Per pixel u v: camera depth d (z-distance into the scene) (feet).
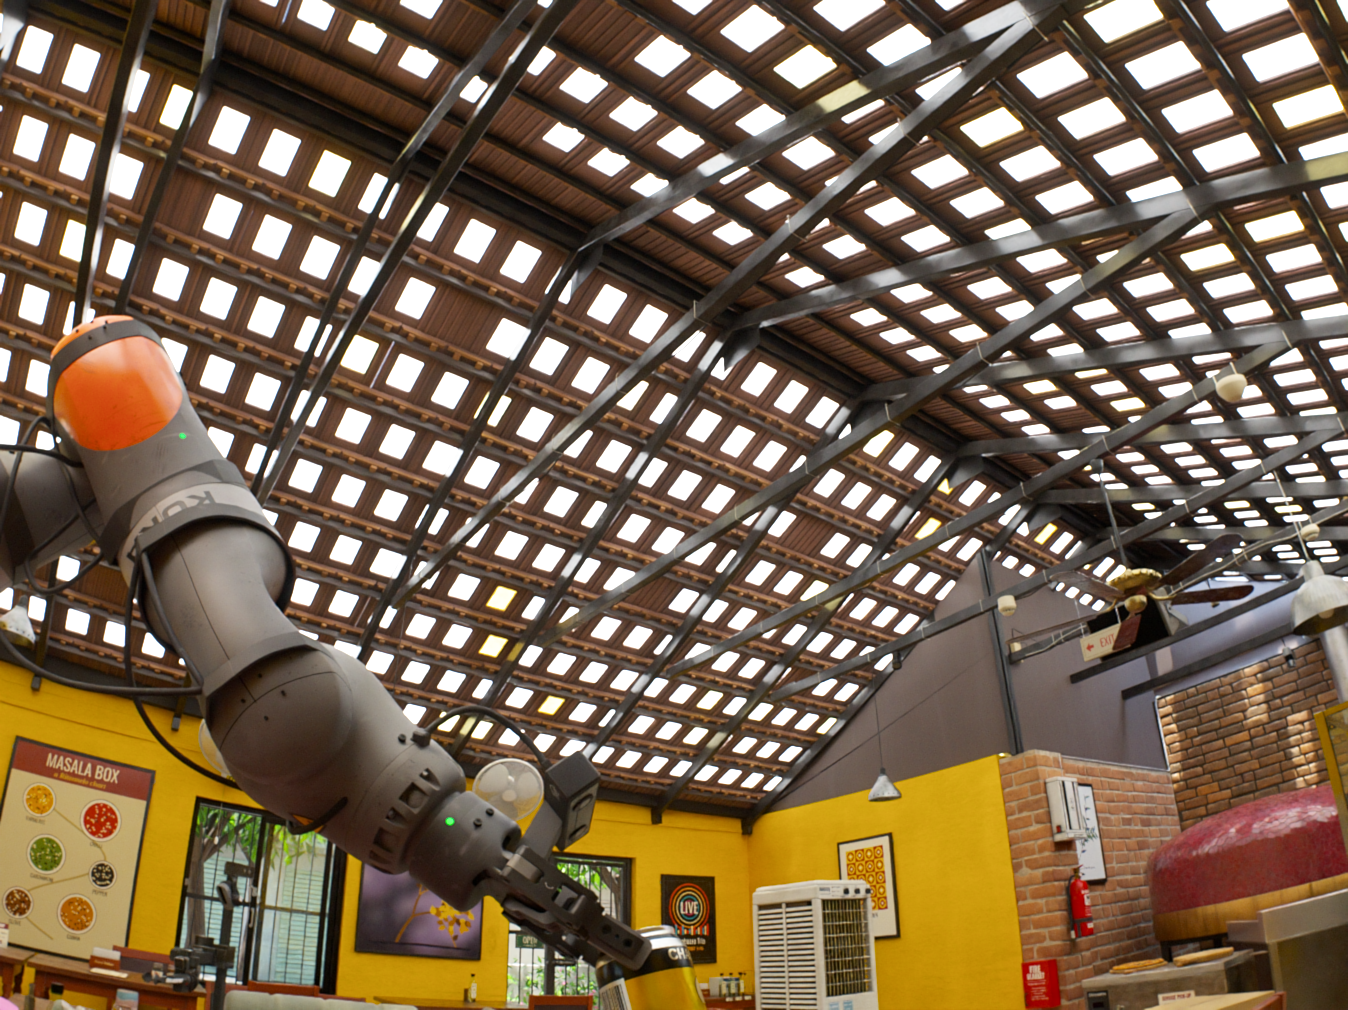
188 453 2.018
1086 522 21.361
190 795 15.683
